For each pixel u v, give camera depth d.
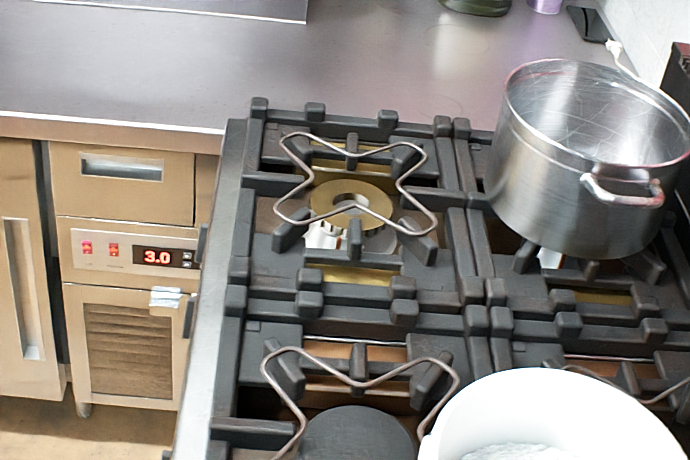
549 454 0.712
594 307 1.048
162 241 1.510
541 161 1.038
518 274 1.094
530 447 0.718
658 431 0.659
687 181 1.179
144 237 1.504
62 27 1.558
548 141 1.016
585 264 1.099
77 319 1.618
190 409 0.894
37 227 1.487
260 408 0.954
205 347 0.962
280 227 1.062
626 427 0.684
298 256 1.070
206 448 0.829
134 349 1.668
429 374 0.910
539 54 1.700
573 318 1.002
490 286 1.028
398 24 1.720
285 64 1.542
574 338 1.007
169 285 1.571
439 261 1.095
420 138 1.305
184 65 1.500
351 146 1.213
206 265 1.064
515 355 0.986
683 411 0.929
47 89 1.394
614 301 1.107
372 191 1.197
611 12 1.887
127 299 1.590
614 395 0.682
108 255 1.526
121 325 1.634
